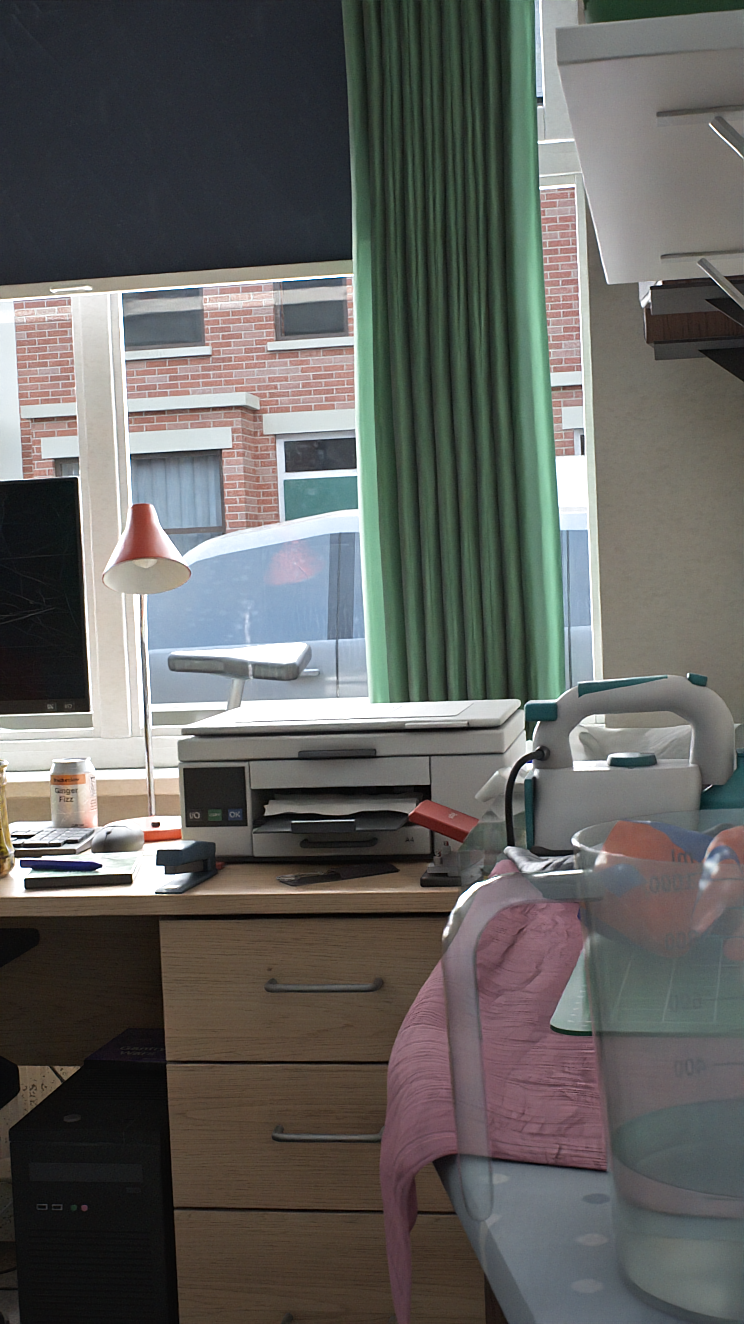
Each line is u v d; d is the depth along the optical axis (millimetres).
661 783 1464
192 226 2843
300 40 2800
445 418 2679
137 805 2978
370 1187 2124
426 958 2097
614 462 2272
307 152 2806
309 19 2795
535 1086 804
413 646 2710
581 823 1467
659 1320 555
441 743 2280
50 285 2875
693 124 981
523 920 1174
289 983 2127
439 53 2663
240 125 2821
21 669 2477
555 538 2709
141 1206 2235
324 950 2117
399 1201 732
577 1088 797
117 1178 2237
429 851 2279
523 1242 624
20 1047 2739
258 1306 2156
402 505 2701
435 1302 2119
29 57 2874
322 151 2802
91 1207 2246
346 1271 2135
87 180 2867
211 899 2124
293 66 2803
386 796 2346
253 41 2812
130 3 2841
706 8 871
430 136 2665
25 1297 2268
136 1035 2585
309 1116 2132
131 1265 2241
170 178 2845
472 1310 2112
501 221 2672
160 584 2547
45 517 2459
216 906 2124
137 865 2294
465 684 2718
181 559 2475
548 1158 704
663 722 2281
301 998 2125
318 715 2418
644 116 958
